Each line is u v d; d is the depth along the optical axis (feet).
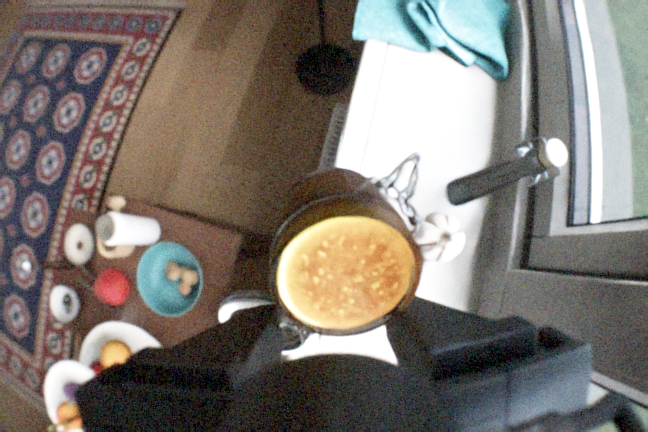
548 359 0.205
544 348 0.252
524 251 1.015
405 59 1.326
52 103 4.104
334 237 0.376
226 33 4.496
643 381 0.343
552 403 0.197
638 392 0.349
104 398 0.181
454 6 1.349
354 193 0.395
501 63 1.242
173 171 3.965
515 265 0.971
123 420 0.179
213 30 4.506
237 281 3.681
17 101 4.094
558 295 0.675
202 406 0.189
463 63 1.312
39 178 3.797
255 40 4.476
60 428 1.118
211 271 2.100
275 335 0.430
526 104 1.115
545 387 0.199
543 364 0.202
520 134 1.095
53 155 3.898
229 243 2.154
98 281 1.775
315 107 4.248
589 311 0.549
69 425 1.090
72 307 2.257
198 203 3.884
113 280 1.825
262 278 3.706
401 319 0.376
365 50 1.332
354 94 1.279
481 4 1.346
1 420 2.707
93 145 3.967
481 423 0.194
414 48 1.326
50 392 1.182
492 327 0.260
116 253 1.901
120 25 4.485
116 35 4.434
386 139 1.235
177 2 4.641
